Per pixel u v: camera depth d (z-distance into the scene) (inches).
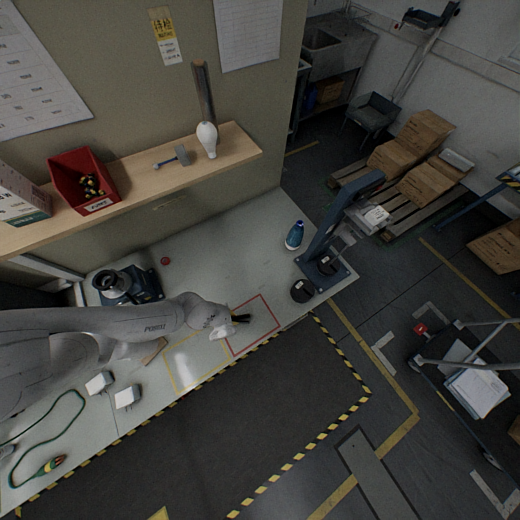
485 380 48.99
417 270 71.99
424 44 74.10
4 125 17.15
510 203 75.41
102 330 11.13
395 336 62.03
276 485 47.10
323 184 89.99
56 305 32.95
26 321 7.91
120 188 22.00
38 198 19.36
